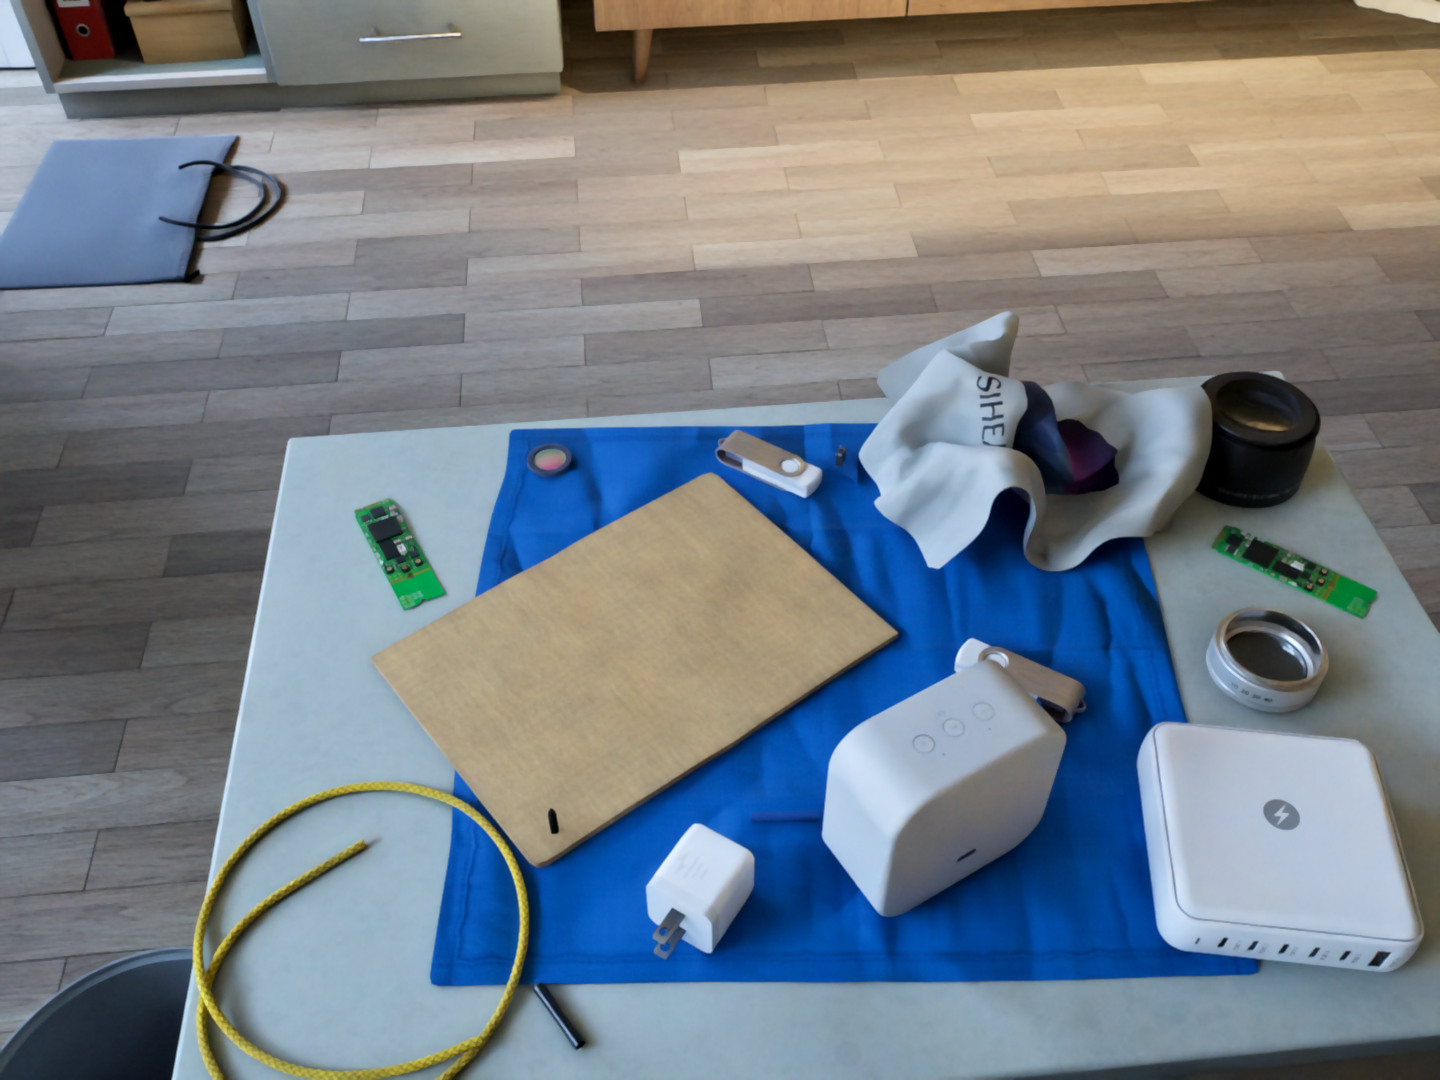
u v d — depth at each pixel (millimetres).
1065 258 2079
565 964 542
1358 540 703
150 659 1543
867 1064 514
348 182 2240
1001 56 2532
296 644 658
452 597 679
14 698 1505
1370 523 712
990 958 543
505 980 537
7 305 2010
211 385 1879
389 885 568
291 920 557
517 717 620
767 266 2070
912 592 678
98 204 2195
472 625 659
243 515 1702
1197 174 2244
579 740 610
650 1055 517
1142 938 548
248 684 642
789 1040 521
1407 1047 529
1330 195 2198
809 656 644
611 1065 514
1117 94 2430
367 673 646
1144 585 681
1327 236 2117
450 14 2277
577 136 2339
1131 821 586
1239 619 649
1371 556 695
